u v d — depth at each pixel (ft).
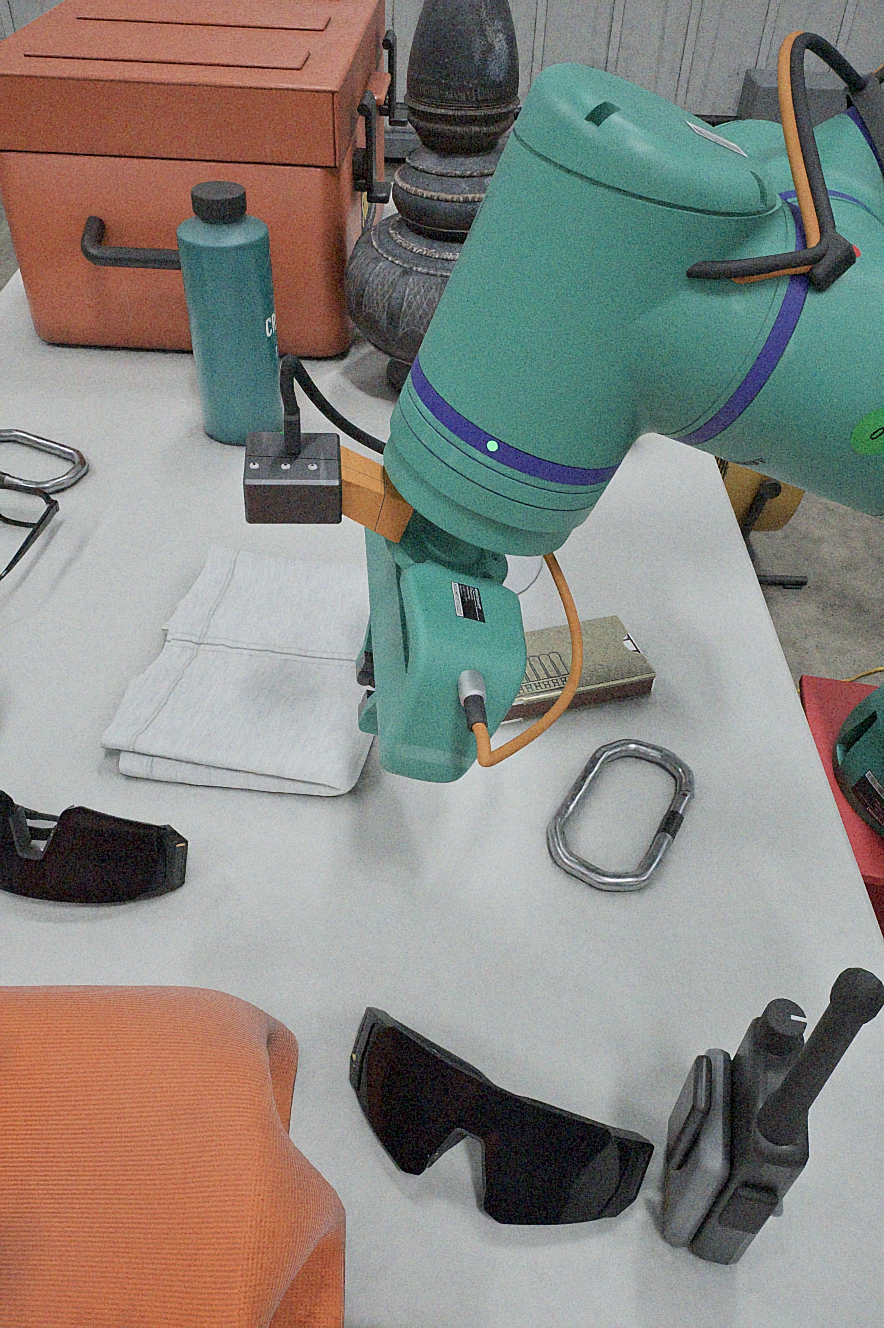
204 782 2.057
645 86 13.791
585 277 1.167
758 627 2.495
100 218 3.128
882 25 13.280
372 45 3.651
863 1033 1.723
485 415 1.295
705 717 2.262
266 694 2.178
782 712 2.281
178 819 2.004
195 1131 1.238
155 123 2.939
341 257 3.224
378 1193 1.510
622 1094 1.632
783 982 1.789
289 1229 1.205
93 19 3.350
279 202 3.072
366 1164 1.540
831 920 1.886
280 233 3.135
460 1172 1.536
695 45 13.455
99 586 2.523
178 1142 1.236
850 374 1.261
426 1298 1.412
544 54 13.542
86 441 3.014
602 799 2.079
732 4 13.135
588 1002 1.748
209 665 2.239
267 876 1.914
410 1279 1.429
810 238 1.212
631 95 1.206
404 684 1.402
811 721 3.166
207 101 2.893
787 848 2.004
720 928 1.865
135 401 3.197
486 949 1.816
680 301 1.191
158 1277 1.181
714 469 3.021
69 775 2.077
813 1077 1.094
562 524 1.418
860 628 7.213
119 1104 1.273
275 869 1.926
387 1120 1.529
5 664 2.308
